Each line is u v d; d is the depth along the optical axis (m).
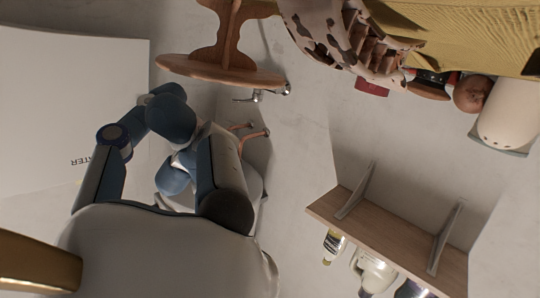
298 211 1.026
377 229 0.662
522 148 0.388
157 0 0.818
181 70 0.162
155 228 0.063
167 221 0.066
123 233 0.058
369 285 0.708
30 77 0.531
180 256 0.059
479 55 0.191
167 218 0.068
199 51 0.203
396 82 0.156
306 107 0.896
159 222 0.065
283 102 0.962
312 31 0.108
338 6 0.089
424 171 0.664
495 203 0.554
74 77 0.602
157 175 0.143
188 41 0.989
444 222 0.643
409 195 0.706
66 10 0.635
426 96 0.399
